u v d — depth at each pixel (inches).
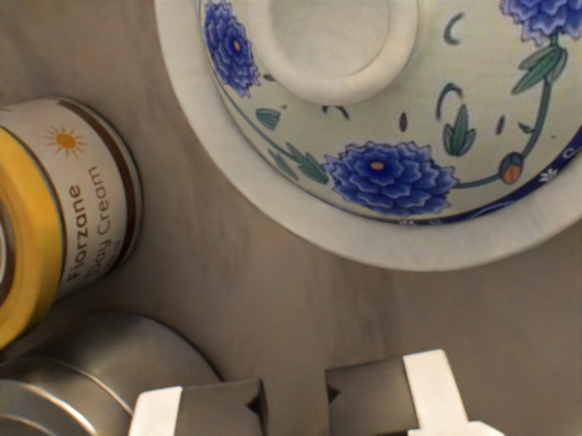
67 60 11.63
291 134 6.75
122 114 11.41
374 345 10.45
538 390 9.69
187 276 11.42
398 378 4.21
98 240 10.76
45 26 11.69
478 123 6.15
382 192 6.68
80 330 11.32
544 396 9.67
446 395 4.03
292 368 10.99
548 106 6.11
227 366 11.40
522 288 9.57
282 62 6.06
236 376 11.37
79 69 11.58
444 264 6.93
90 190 10.62
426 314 10.10
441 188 6.51
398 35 5.67
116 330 11.24
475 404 10.03
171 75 7.68
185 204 11.24
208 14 7.01
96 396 10.02
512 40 5.93
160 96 11.12
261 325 11.07
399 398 4.06
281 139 6.86
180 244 11.38
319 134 6.60
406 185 6.55
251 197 7.56
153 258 11.60
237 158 7.64
